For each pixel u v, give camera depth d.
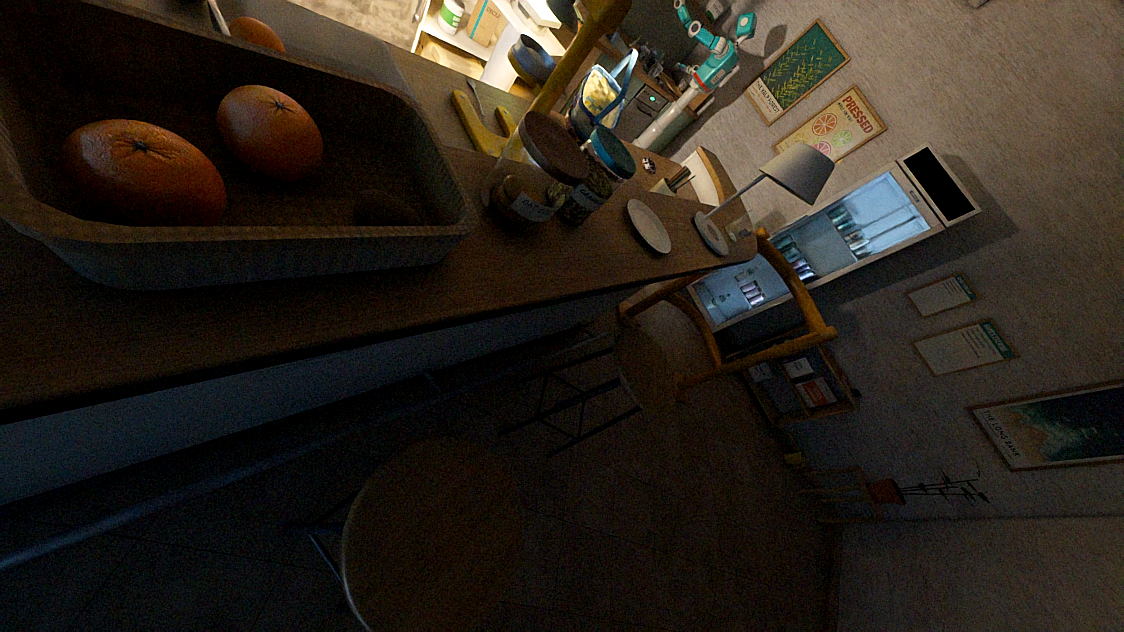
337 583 0.997
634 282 0.713
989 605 2.160
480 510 0.622
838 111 2.788
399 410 1.087
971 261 2.493
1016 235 2.336
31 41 0.227
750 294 3.115
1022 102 2.213
